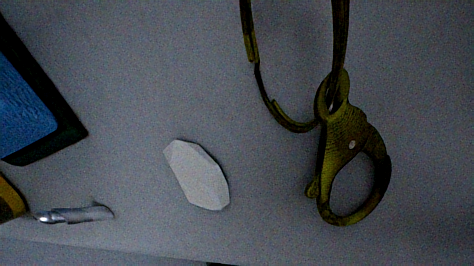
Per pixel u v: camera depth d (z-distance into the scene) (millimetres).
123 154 106
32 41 91
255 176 89
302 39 62
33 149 117
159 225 130
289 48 64
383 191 72
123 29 77
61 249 487
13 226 189
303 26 61
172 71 78
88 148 112
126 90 87
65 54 89
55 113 98
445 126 63
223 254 126
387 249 89
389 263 93
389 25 57
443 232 79
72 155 119
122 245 158
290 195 89
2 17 90
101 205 137
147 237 142
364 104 65
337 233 92
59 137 106
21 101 87
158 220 127
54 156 124
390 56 59
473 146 64
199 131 86
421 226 80
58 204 151
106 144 106
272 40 64
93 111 98
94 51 84
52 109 97
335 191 82
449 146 65
